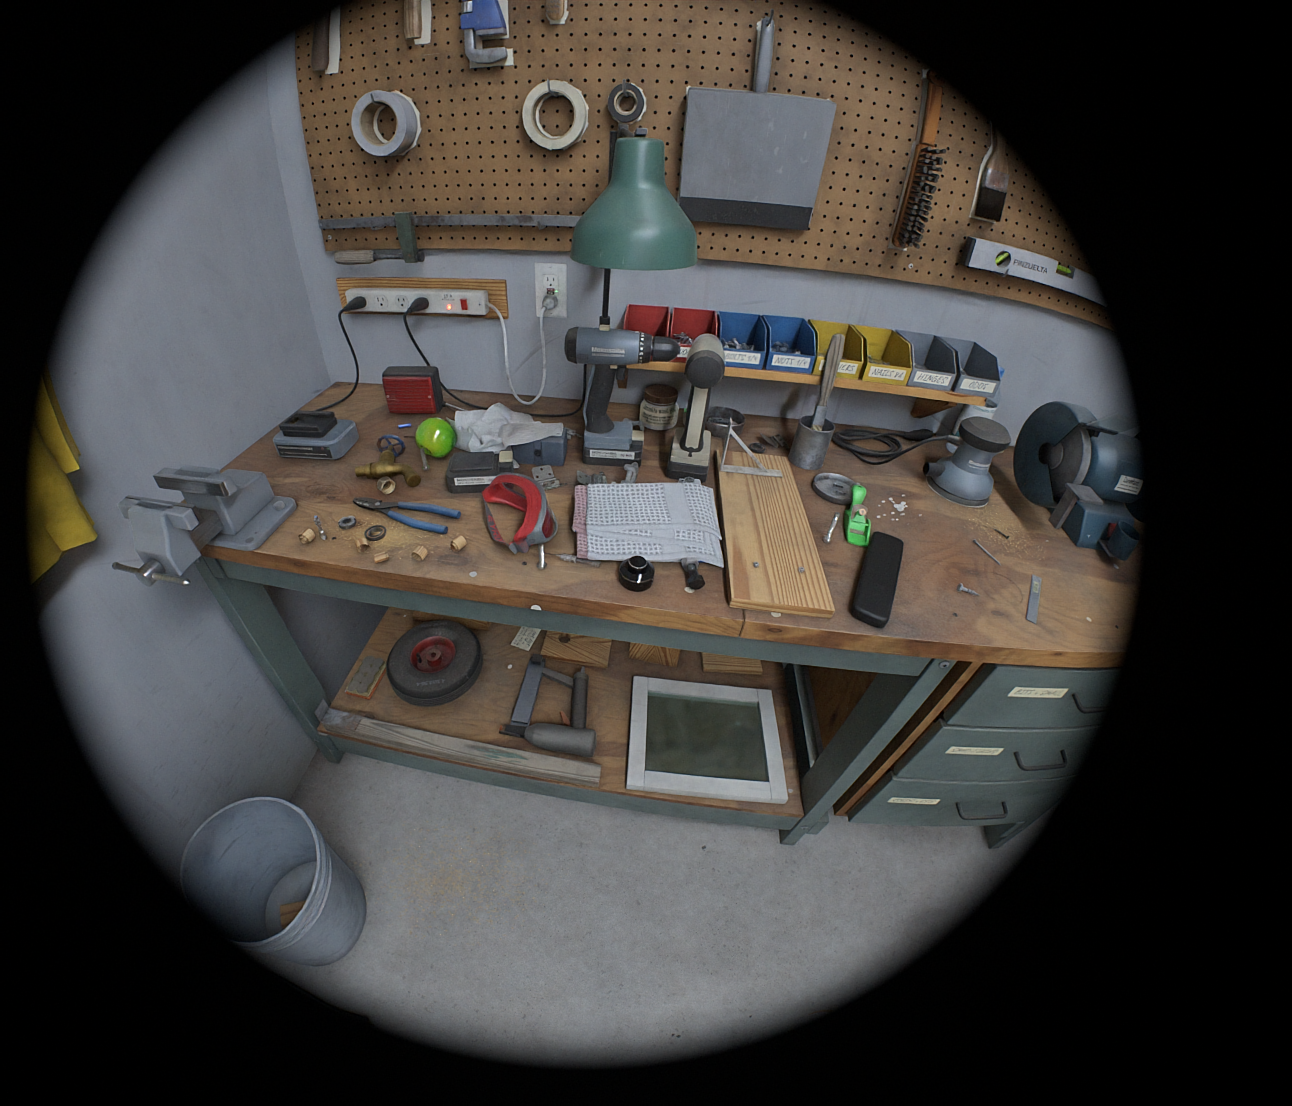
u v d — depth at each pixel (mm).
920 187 753
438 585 702
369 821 1206
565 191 895
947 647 614
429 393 1061
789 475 891
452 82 801
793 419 1117
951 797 882
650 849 1175
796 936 1000
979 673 673
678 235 496
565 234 943
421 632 1372
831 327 970
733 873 1125
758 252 904
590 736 1158
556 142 816
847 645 641
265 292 992
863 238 853
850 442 1037
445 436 918
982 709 696
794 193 807
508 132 844
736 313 986
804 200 812
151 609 802
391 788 1281
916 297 917
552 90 767
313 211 1002
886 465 964
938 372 860
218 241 843
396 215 928
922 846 1141
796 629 637
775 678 1361
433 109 834
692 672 1377
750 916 1044
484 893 1085
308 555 727
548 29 730
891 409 1067
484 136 854
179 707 870
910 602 667
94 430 660
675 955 983
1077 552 751
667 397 1018
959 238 814
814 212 844
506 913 1052
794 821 1087
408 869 1118
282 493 855
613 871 1133
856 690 1038
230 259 882
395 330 1151
